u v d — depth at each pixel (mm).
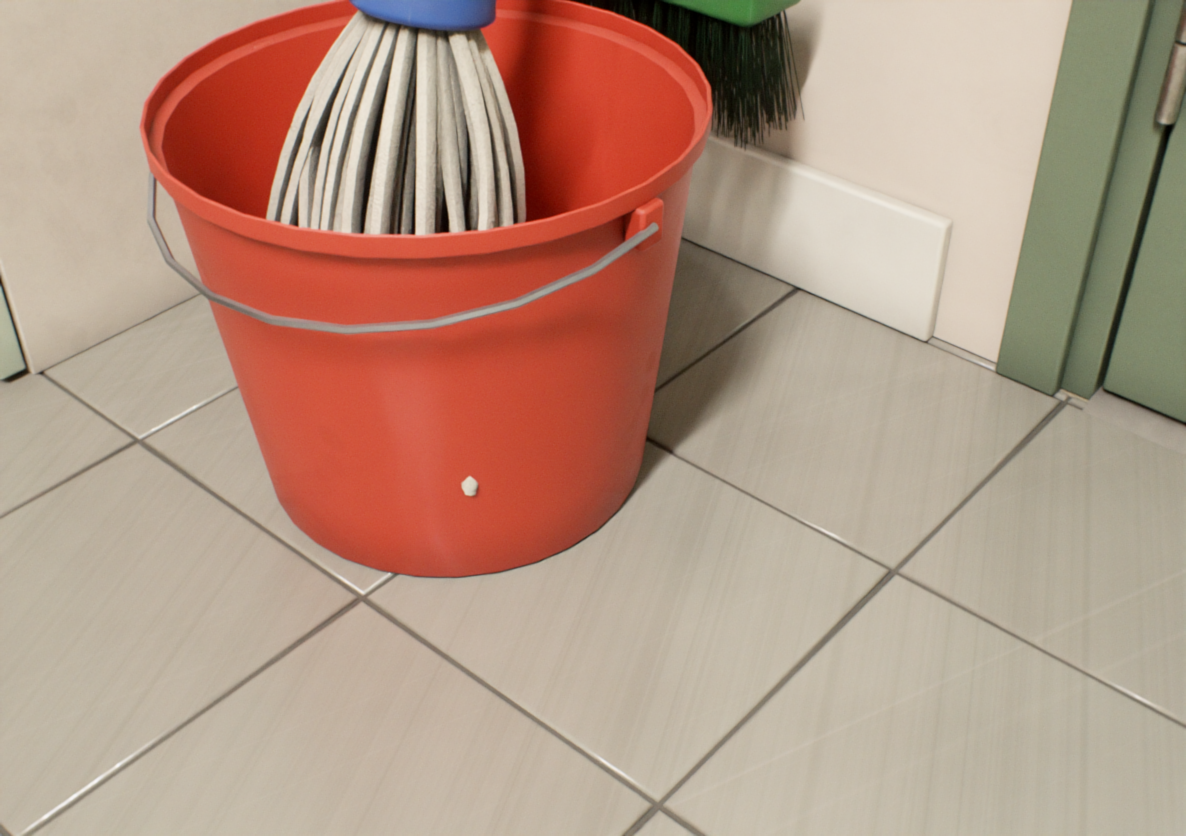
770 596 751
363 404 674
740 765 663
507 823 636
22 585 755
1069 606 747
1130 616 742
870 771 660
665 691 699
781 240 982
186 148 732
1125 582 762
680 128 750
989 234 881
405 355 648
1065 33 775
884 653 720
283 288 637
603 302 670
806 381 906
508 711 688
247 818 638
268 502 809
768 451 849
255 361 693
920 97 868
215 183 765
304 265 621
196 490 817
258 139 795
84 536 785
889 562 773
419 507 720
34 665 710
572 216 613
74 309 908
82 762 662
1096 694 699
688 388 900
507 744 672
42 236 869
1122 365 866
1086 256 831
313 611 741
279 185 732
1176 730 681
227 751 668
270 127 800
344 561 771
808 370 916
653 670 710
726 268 1014
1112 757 668
